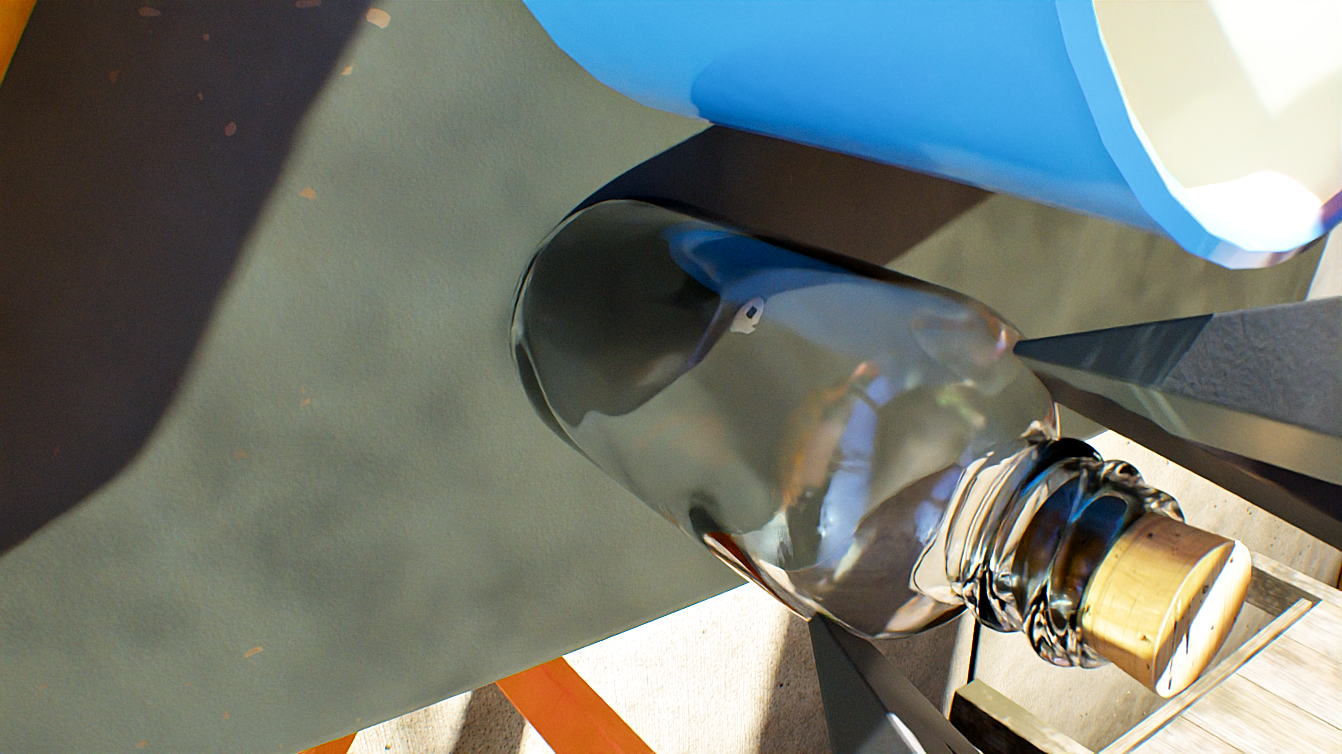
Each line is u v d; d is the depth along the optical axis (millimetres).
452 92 139
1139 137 73
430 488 156
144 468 131
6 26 81
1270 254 90
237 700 148
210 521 138
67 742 134
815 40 92
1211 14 123
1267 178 101
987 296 214
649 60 122
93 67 112
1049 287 225
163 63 117
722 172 168
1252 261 90
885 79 89
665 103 139
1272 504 96
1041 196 95
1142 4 131
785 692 1140
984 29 74
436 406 153
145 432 129
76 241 117
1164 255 248
